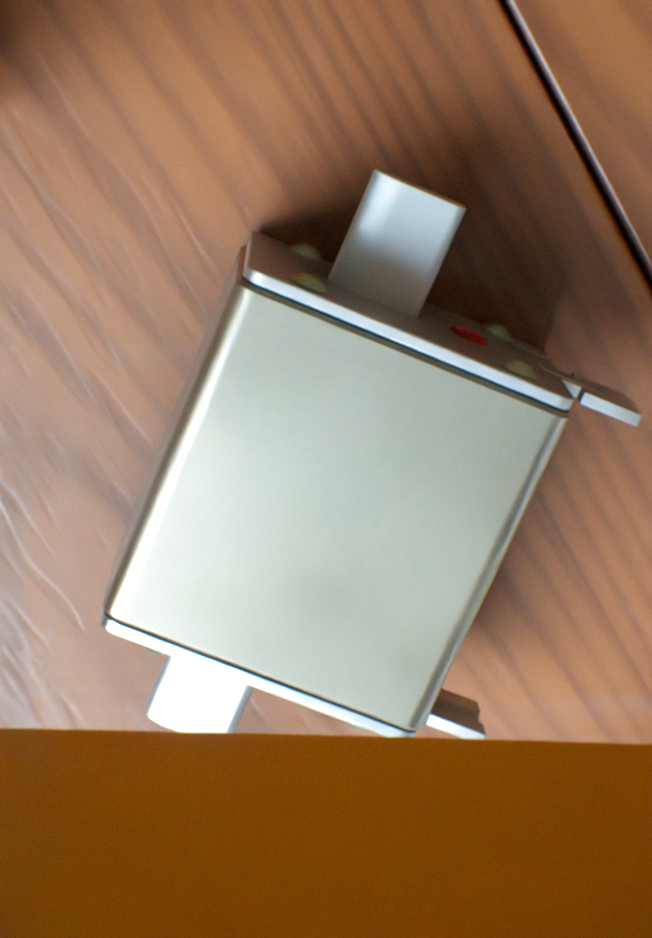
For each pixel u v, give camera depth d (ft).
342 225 0.750
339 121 0.737
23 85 0.729
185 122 0.736
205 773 0.165
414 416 0.676
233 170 0.742
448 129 0.739
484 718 0.819
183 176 0.742
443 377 0.671
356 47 0.728
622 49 0.731
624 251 0.756
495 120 0.738
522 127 0.739
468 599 0.698
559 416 0.678
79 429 0.774
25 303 0.756
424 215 0.695
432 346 0.669
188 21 0.724
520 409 0.676
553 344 0.767
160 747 0.172
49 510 0.784
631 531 0.794
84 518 0.786
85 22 0.723
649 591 0.803
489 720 0.820
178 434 0.679
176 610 0.697
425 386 0.672
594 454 0.783
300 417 0.675
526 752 0.173
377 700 0.710
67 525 0.787
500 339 0.746
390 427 0.677
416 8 0.724
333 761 0.169
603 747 0.175
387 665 0.706
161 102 0.733
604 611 0.805
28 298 0.756
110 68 0.728
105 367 0.766
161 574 0.692
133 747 0.172
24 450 0.776
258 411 0.674
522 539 0.794
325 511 0.686
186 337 0.763
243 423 0.675
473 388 0.673
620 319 0.765
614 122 0.740
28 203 0.744
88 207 0.745
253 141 0.739
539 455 0.682
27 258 0.751
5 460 0.777
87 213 0.746
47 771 0.165
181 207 0.746
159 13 0.722
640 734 0.824
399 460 0.681
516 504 0.687
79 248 0.750
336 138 0.739
